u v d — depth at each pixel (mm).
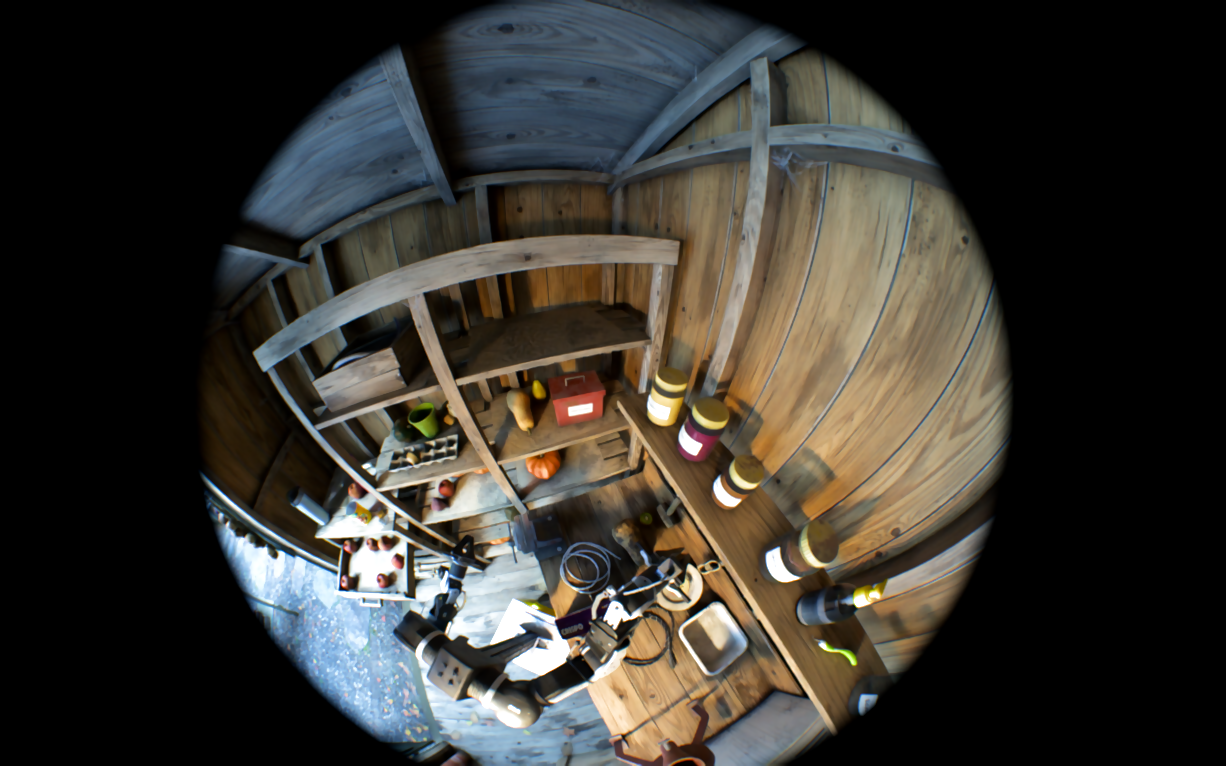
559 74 144
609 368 1054
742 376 460
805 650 117
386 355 361
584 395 725
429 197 393
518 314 829
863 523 194
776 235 271
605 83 180
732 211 331
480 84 120
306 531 367
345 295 217
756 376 422
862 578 152
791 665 110
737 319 371
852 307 195
